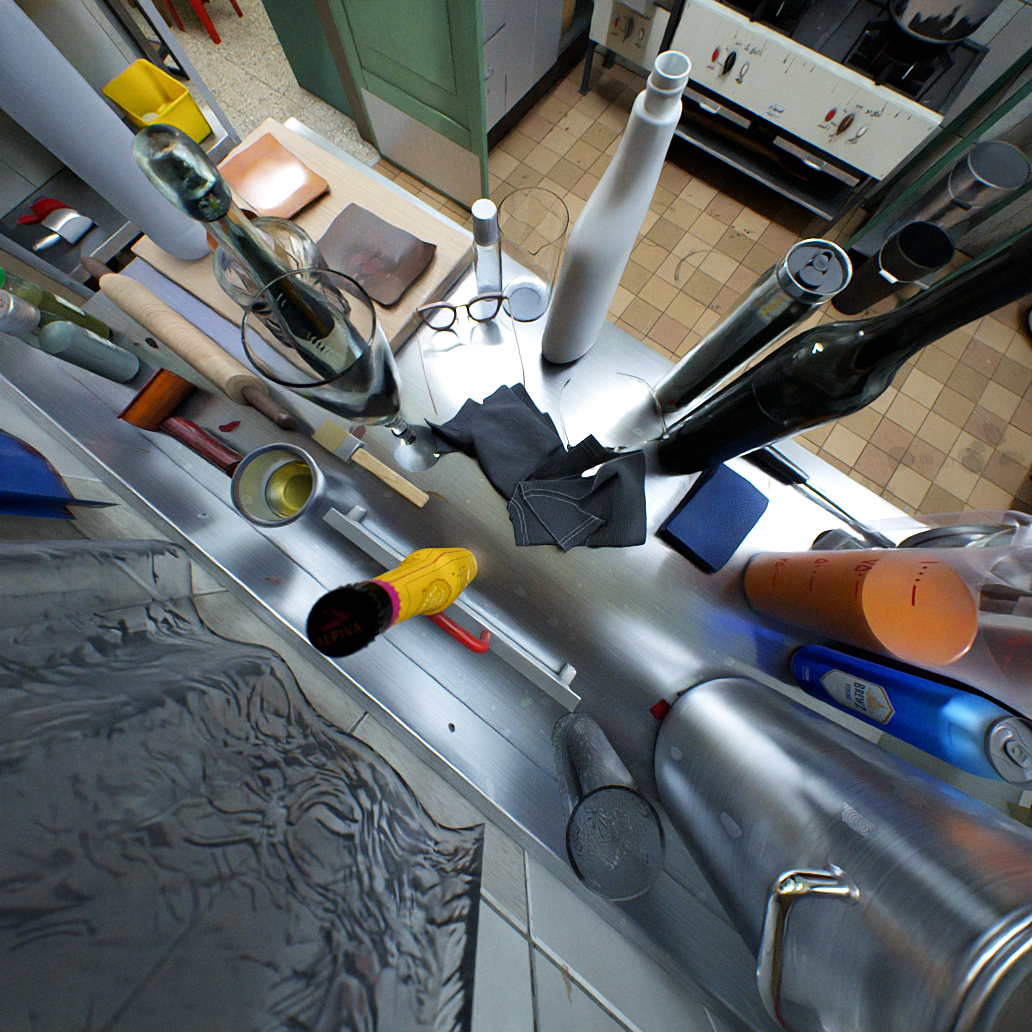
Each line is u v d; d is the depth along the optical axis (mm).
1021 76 1035
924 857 129
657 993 180
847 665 248
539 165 1472
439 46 971
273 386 339
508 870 185
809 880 134
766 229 1413
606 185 195
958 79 1010
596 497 302
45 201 806
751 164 1311
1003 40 1009
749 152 1321
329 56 1320
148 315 300
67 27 749
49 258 809
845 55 1007
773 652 295
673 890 251
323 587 303
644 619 300
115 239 827
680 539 294
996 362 1306
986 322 1336
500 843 198
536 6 1181
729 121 1347
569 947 169
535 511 310
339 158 389
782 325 196
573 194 1445
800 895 130
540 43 1289
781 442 329
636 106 163
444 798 200
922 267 1087
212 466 325
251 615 227
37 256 748
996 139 1144
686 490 320
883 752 186
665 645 296
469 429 303
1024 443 1249
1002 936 104
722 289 1363
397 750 208
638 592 304
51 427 247
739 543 294
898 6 918
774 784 181
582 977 160
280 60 1579
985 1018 96
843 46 1033
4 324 253
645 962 192
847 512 308
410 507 318
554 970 154
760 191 1446
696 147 1488
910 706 203
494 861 184
